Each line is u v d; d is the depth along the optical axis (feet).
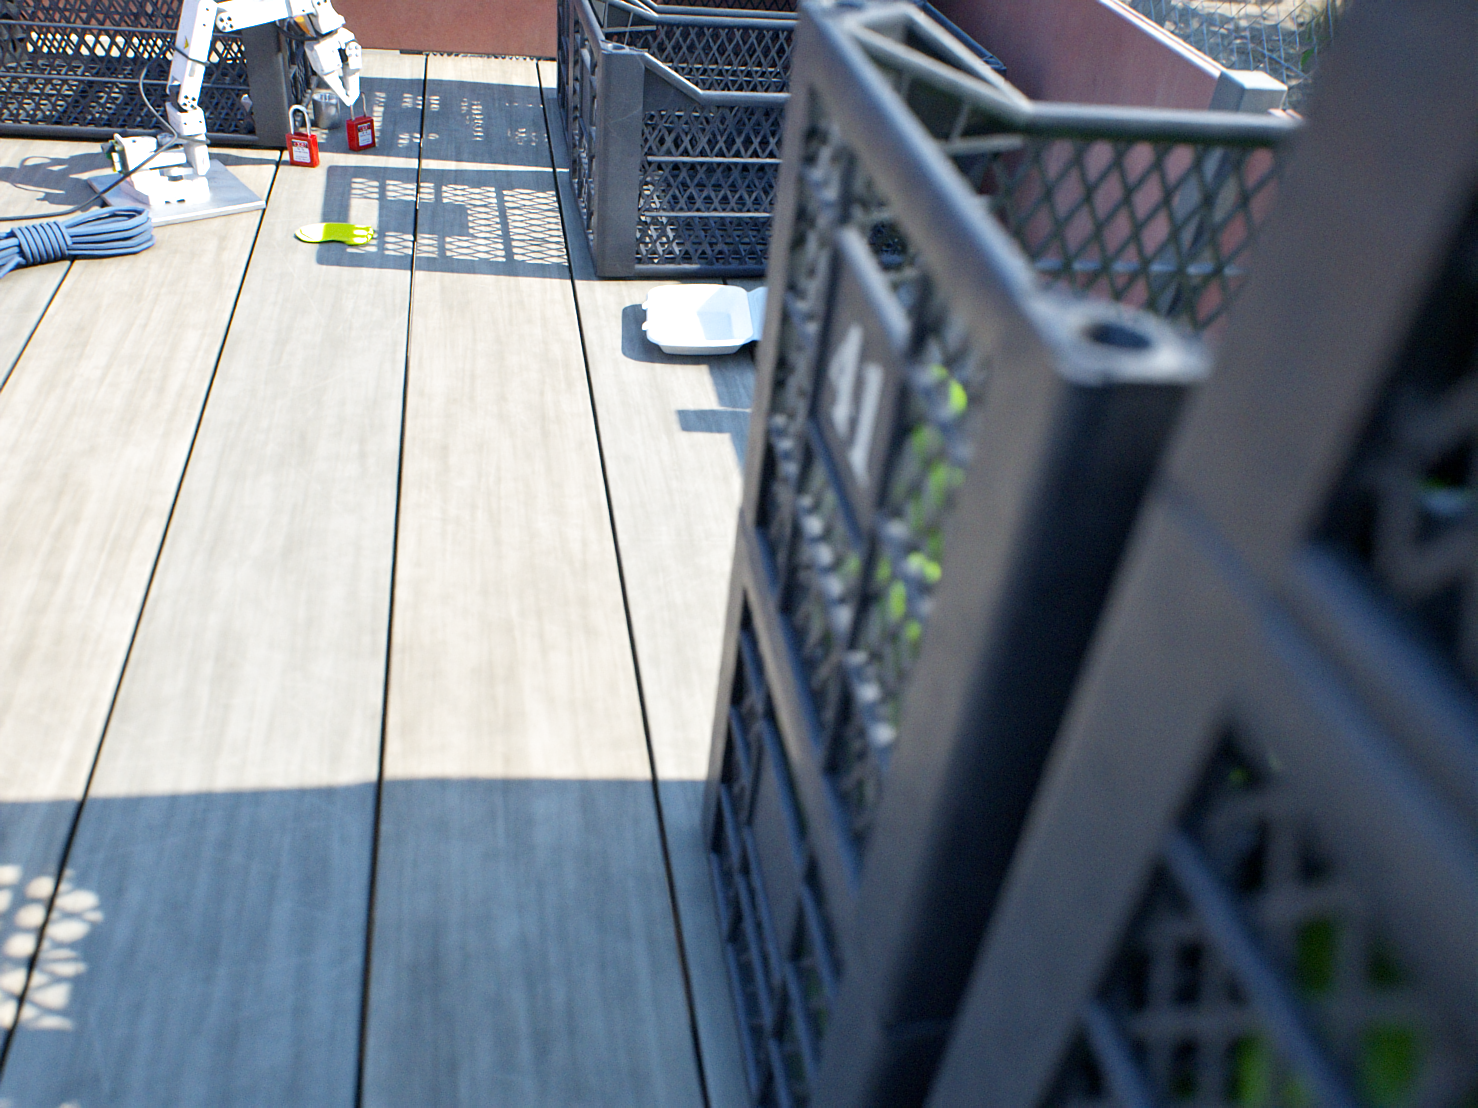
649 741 3.302
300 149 6.103
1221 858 0.857
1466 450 0.891
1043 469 1.058
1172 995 0.937
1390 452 0.688
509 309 5.152
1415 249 0.632
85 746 3.073
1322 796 0.716
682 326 5.161
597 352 4.932
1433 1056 0.674
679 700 3.407
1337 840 0.706
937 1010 1.565
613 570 3.835
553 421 4.490
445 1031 2.564
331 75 5.836
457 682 3.378
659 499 4.164
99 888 2.754
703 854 2.993
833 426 1.795
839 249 1.687
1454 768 0.622
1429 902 0.640
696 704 3.401
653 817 3.070
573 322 5.115
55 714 3.146
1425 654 0.663
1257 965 0.800
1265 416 0.757
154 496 3.905
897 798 1.466
